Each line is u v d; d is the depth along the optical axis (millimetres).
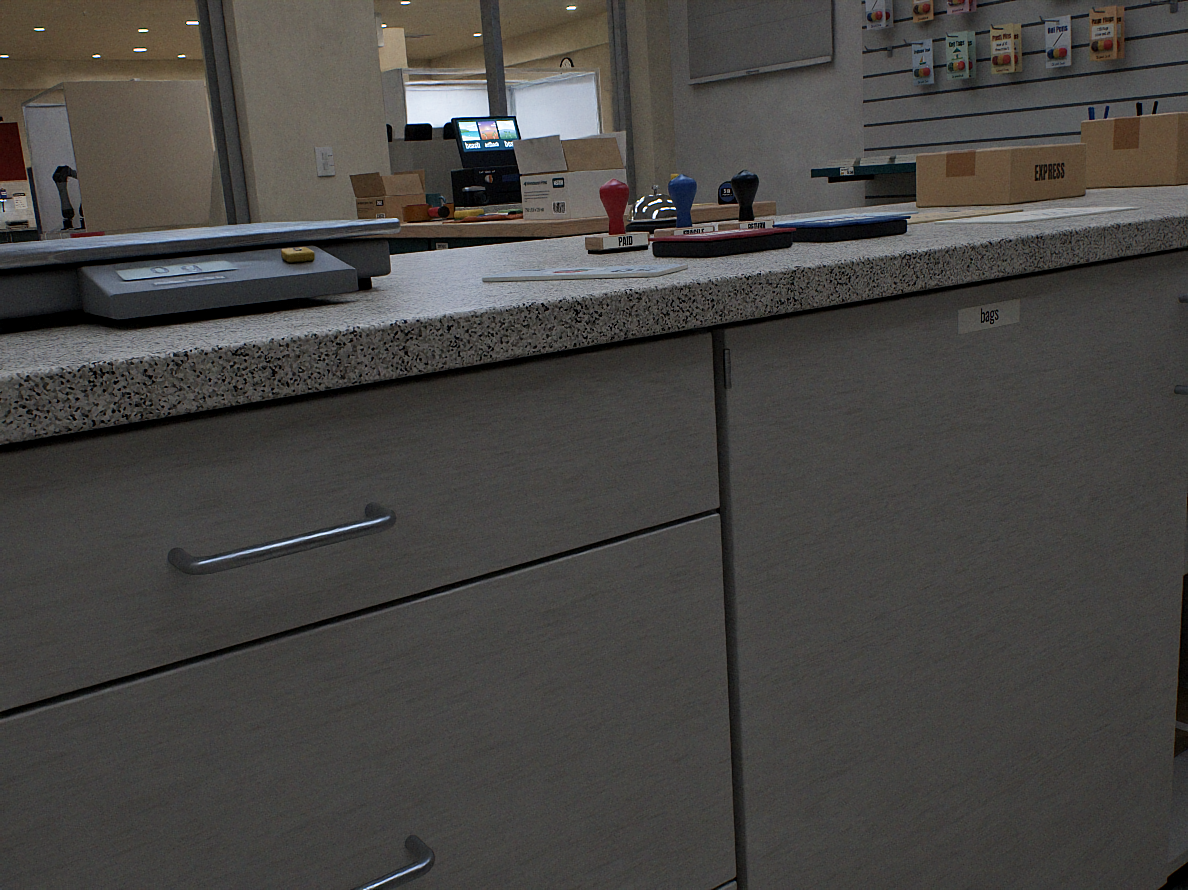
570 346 762
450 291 859
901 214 1551
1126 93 3982
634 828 883
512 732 802
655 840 898
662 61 5869
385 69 17011
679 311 811
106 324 792
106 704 637
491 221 3338
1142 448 1235
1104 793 1297
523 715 806
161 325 757
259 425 665
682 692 891
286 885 718
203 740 673
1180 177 1939
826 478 951
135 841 658
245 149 4636
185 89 7781
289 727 703
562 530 802
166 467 637
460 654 768
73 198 8815
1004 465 1093
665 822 901
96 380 592
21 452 594
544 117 8166
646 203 1509
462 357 715
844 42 4971
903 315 977
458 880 794
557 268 957
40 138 8621
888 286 934
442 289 881
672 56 5883
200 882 684
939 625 1070
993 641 1125
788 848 992
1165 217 1163
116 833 651
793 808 988
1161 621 1315
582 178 3061
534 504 785
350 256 903
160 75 18671
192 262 807
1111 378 1179
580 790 846
